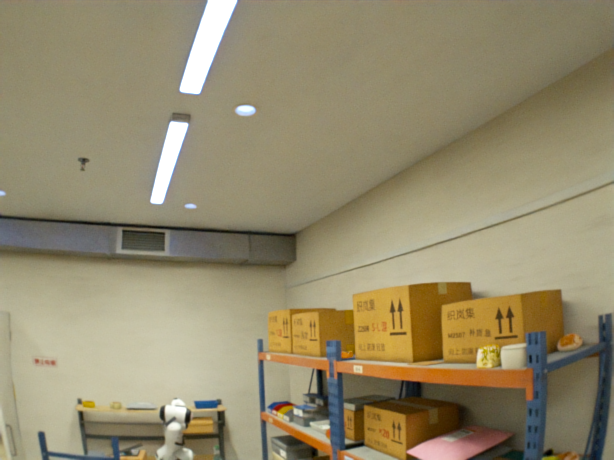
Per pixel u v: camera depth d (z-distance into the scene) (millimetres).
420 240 2241
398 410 1718
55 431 2818
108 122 1676
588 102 1289
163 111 1638
